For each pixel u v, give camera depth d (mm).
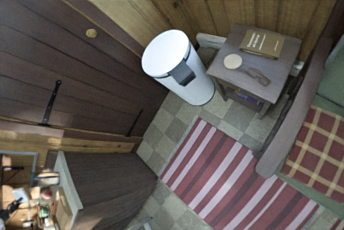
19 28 395
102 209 766
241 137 1065
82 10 557
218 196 1038
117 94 1051
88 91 855
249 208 891
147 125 1547
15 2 325
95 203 685
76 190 677
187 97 1107
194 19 1110
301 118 425
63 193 677
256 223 829
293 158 521
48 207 845
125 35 824
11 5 319
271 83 554
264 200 852
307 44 608
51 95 672
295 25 561
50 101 682
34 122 654
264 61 587
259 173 467
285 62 532
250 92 602
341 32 333
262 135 982
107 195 794
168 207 1243
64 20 533
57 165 824
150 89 1297
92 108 941
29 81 543
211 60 1359
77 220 588
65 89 727
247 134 1045
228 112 1166
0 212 368
